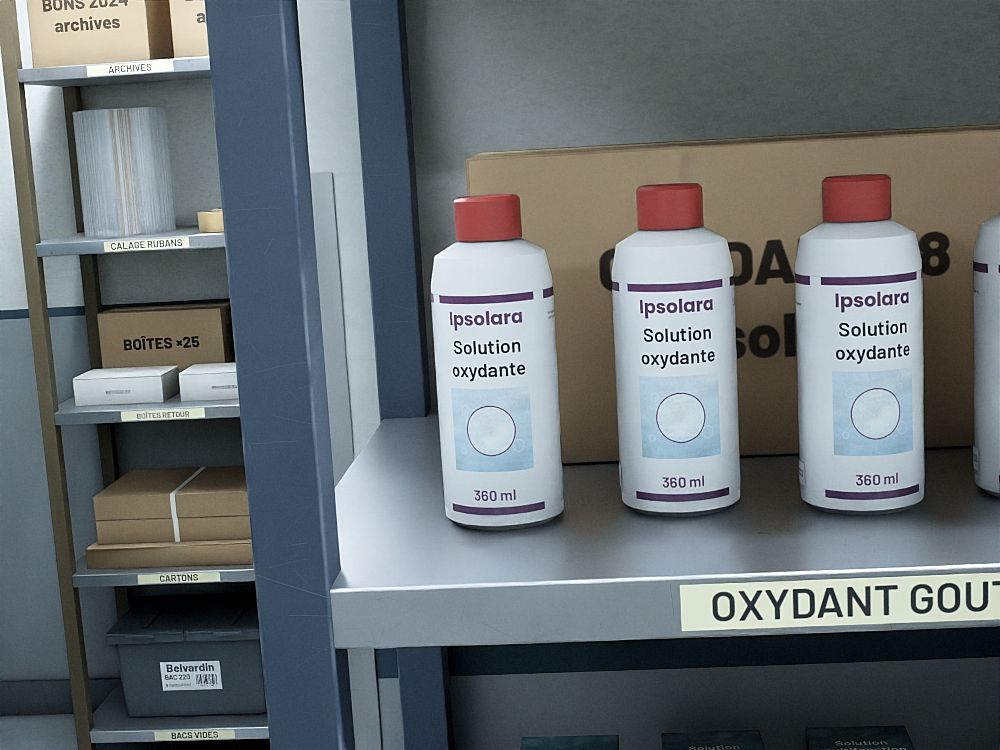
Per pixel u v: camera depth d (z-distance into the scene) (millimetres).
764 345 897
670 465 775
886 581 677
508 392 762
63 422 3529
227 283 3887
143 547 3613
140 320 3752
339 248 1132
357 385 1149
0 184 3879
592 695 1180
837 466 762
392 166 1068
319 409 690
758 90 1094
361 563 734
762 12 1084
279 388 678
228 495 3610
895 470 758
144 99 3819
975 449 795
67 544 3579
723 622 685
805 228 883
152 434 3969
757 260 888
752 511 787
